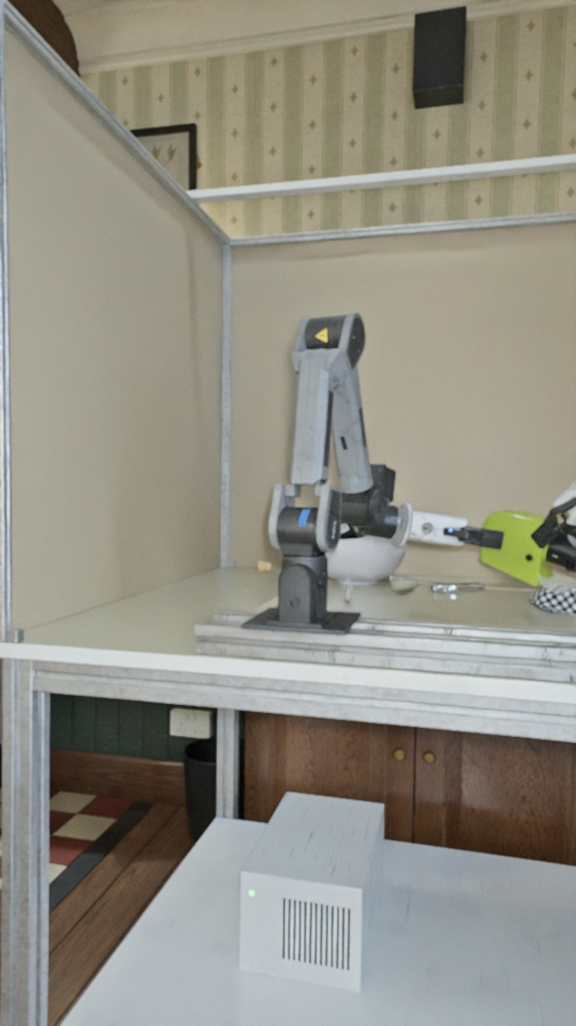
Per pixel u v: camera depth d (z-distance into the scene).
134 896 1.992
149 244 1.484
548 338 1.750
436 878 1.670
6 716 1.031
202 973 1.340
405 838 1.962
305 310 1.891
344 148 2.317
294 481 0.965
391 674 0.885
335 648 0.920
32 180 1.090
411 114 2.263
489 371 1.786
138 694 0.980
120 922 1.876
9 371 1.013
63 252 1.175
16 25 1.019
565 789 1.862
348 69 2.303
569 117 2.155
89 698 2.629
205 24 2.370
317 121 2.334
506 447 1.784
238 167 2.404
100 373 1.300
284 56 2.350
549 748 1.862
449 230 1.787
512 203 2.203
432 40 2.133
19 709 1.038
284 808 1.598
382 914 1.528
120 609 1.289
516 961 1.389
